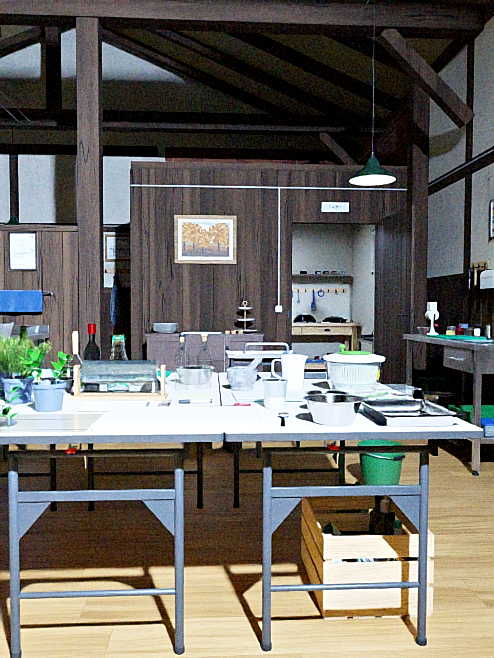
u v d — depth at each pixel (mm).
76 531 2847
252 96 8903
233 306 6265
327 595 2040
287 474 3830
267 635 1854
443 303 5778
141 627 1994
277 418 1933
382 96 7089
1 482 3641
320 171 6261
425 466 1863
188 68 8825
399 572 2053
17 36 8647
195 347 5800
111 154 9155
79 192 4765
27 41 8727
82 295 4802
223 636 1941
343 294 9487
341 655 1836
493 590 2261
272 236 6258
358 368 2666
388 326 5932
